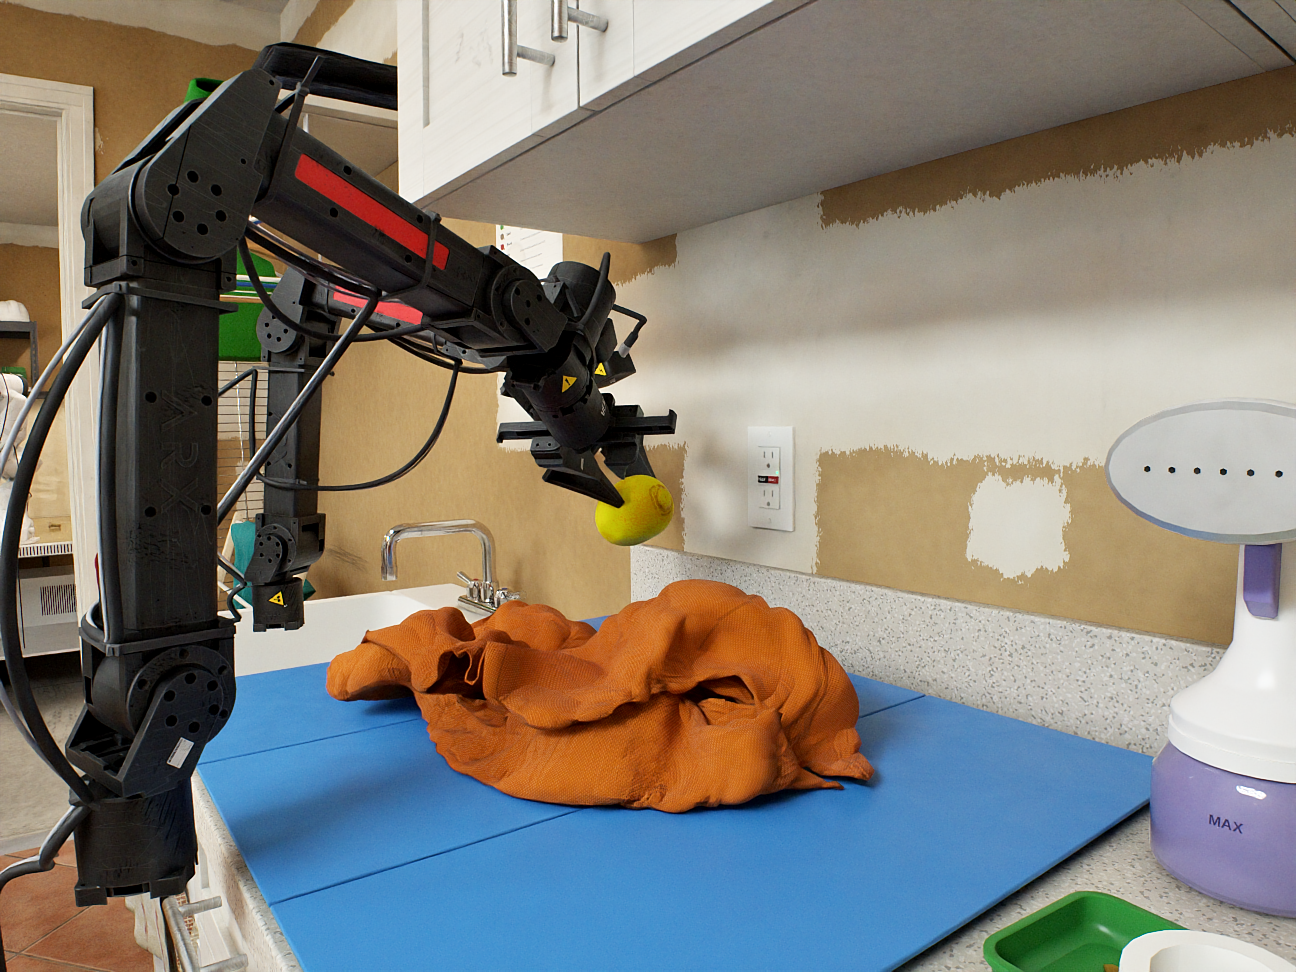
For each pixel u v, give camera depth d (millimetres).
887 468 830
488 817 540
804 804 554
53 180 4127
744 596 630
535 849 498
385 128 1592
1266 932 410
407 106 905
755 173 812
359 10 1965
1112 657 643
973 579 760
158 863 438
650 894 448
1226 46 514
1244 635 458
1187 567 614
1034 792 562
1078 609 683
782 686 595
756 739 544
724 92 608
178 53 2379
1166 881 464
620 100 628
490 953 396
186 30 2386
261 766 620
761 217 948
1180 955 249
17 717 360
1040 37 512
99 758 439
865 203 833
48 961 1767
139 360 431
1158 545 630
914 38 518
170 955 1034
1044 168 684
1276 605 434
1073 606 686
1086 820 518
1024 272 705
